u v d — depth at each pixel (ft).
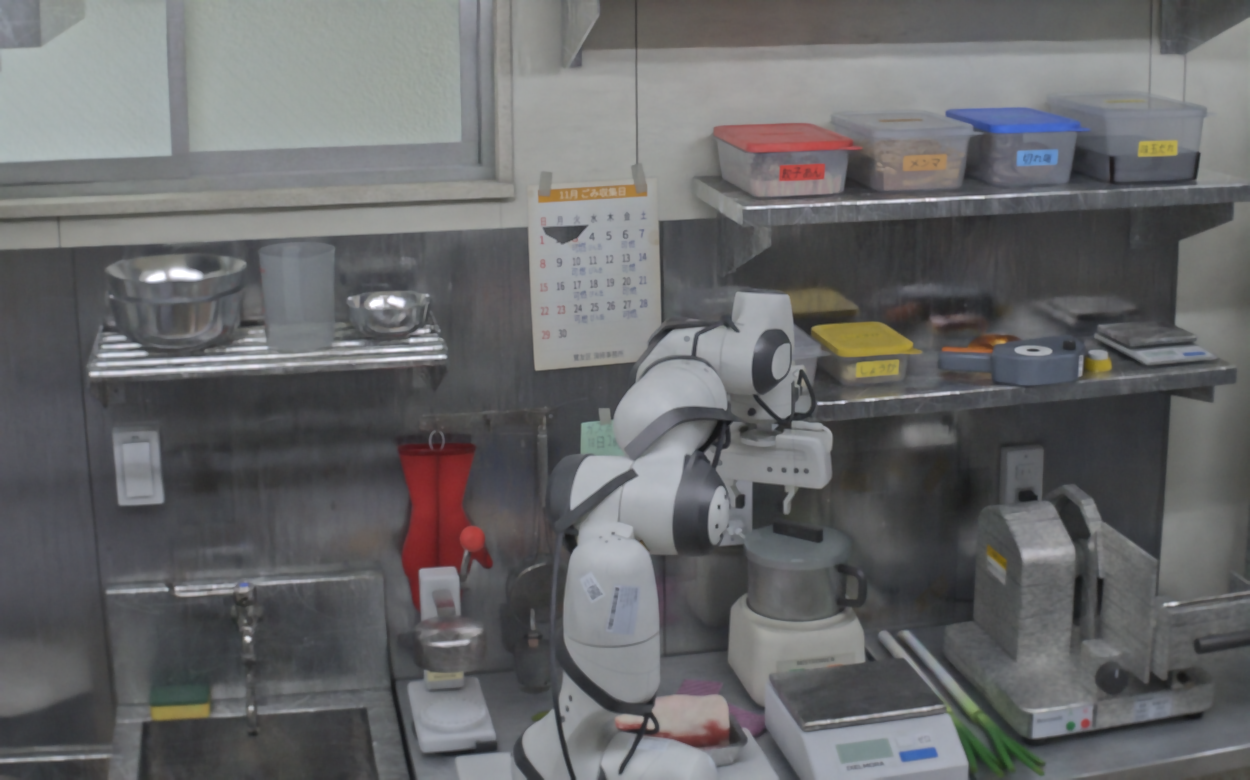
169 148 8.868
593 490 6.651
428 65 9.218
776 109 9.412
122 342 8.475
